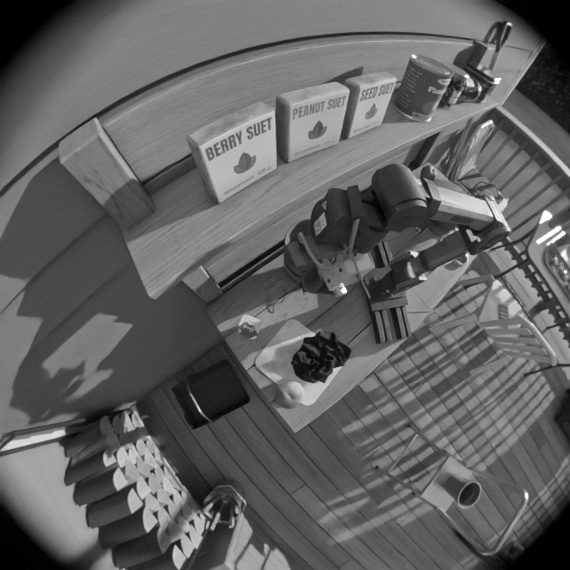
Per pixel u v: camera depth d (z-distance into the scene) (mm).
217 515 1025
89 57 142
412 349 1571
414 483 1236
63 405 700
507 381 1446
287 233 595
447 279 786
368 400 1463
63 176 230
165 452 1323
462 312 1654
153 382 1311
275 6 202
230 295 766
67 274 354
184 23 172
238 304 757
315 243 343
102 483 719
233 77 256
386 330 689
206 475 1282
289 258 591
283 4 203
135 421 1179
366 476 1280
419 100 373
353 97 298
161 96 221
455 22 336
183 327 961
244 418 1429
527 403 1363
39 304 339
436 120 431
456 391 1452
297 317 744
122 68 176
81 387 712
